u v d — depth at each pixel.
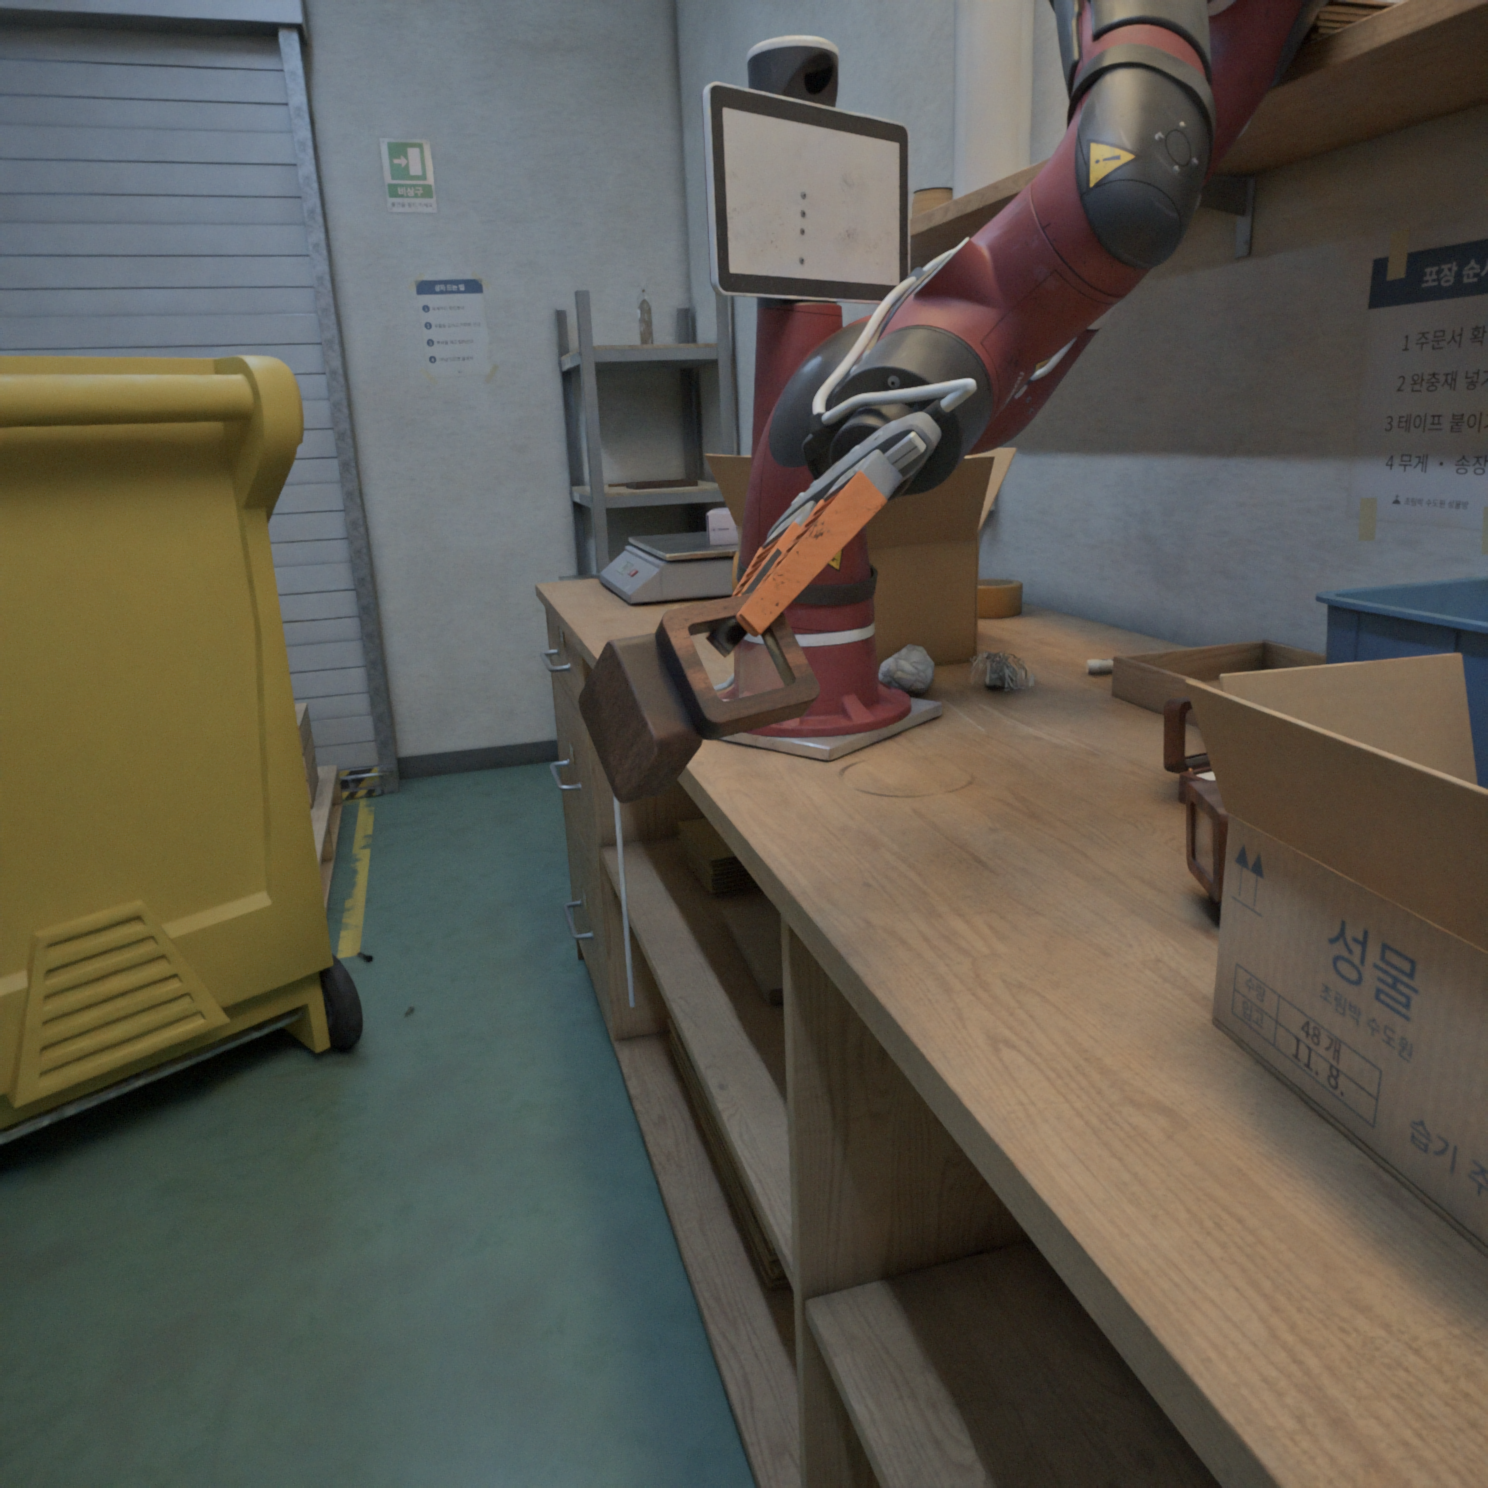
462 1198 1.750
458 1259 1.621
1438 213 1.053
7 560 1.611
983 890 0.733
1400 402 1.116
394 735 3.867
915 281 0.711
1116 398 1.566
